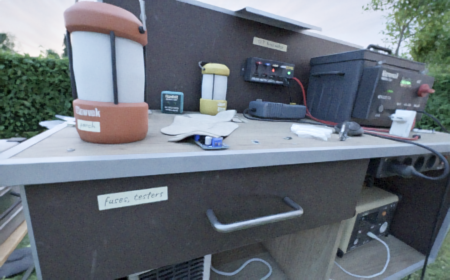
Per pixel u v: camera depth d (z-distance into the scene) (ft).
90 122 0.725
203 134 0.838
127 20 0.689
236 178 0.865
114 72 0.701
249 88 2.419
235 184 0.871
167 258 0.839
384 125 2.348
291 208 1.059
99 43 0.675
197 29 2.014
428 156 1.605
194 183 0.791
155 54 1.930
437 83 12.878
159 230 0.788
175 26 1.931
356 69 1.978
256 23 2.233
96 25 0.646
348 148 1.046
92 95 0.719
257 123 1.712
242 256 2.086
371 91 1.893
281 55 2.466
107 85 0.715
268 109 1.997
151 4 1.808
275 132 1.347
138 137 0.835
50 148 0.665
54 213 0.627
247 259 2.054
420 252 2.376
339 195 1.197
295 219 1.097
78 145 0.721
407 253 2.339
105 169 0.612
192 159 0.716
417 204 2.392
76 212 0.651
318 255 1.552
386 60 2.033
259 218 0.817
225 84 1.954
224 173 0.833
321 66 2.364
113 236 0.721
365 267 2.084
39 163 0.543
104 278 0.753
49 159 0.567
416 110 2.174
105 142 0.759
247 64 2.285
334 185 1.150
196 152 0.749
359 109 2.002
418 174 1.280
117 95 0.727
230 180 0.855
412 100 2.134
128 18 0.694
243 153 0.796
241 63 2.285
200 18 1.997
